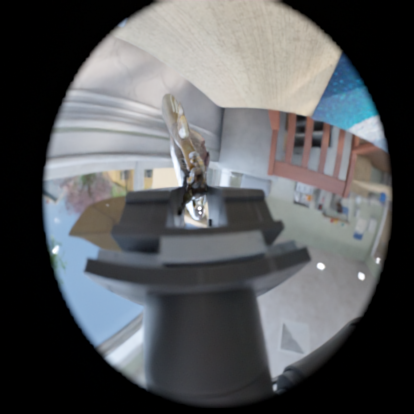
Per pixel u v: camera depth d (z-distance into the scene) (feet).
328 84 0.393
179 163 0.436
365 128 0.470
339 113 0.557
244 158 3.210
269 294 5.473
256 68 0.538
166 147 2.088
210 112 3.091
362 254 7.013
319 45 0.227
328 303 4.324
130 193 0.186
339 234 8.452
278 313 4.429
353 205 7.503
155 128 1.748
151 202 0.189
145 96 1.476
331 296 4.682
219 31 0.332
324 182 1.953
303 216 10.147
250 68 0.551
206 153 0.587
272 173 2.430
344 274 6.050
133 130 1.438
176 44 0.407
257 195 0.217
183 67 0.605
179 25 0.293
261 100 0.898
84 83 0.641
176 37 0.361
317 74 0.385
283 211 11.019
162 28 0.293
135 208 0.177
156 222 0.168
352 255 7.696
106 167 1.546
